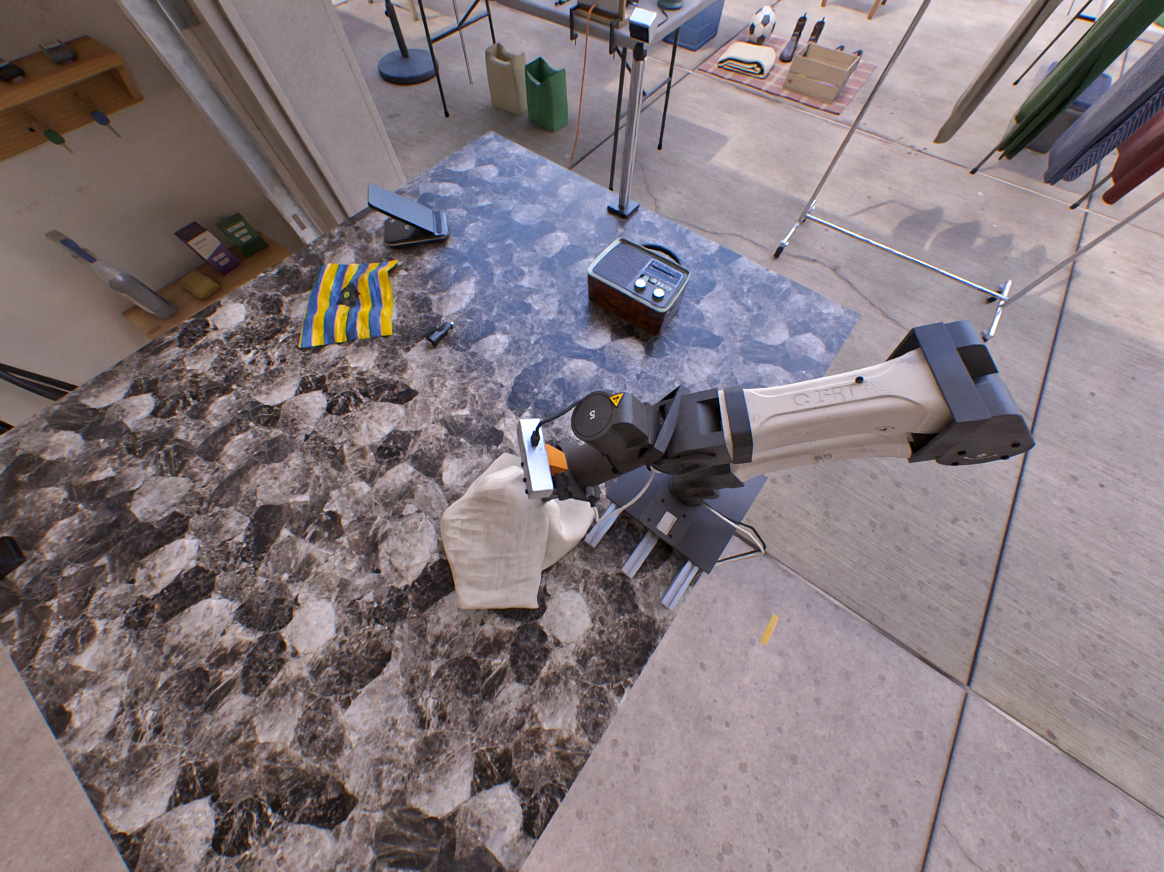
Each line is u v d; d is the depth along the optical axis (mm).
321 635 525
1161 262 2104
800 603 1350
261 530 585
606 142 2544
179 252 1096
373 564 566
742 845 1080
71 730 478
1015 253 2124
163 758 467
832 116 2706
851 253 2112
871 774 1150
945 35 3267
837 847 1080
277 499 606
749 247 2125
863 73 2952
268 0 673
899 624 1324
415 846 436
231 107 723
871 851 1077
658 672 1257
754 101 2782
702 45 3135
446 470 629
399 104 2720
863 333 1872
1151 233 2210
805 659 1277
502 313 774
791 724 1201
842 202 2300
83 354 1051
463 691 499
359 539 581
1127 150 1351
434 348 735
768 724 1200
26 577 554
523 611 541
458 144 2518
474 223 889
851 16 3411
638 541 583
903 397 297
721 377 712
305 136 787
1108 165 2485
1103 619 1337
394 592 550
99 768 463
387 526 590
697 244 865
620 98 1890
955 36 3260
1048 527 1473
